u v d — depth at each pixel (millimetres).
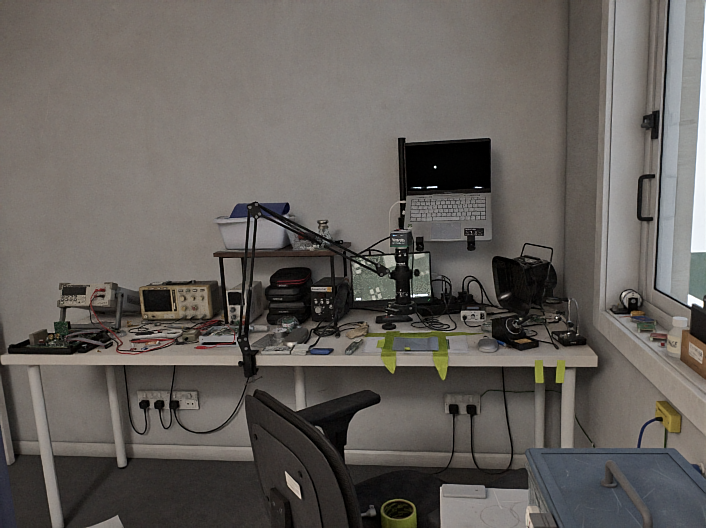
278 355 1814
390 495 1506
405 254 1880
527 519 745
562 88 2126
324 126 2280
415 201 2151
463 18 2131
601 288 1700
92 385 2656
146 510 2251
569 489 686
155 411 2633
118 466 2579
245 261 1747
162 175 2417
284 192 2353
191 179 2401
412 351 1782
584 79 1882
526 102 2153
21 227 2559
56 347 1958
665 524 613
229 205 2398
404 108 2222
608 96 1601
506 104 2164
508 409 2384
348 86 2237
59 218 2523
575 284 2063
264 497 1342
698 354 1170
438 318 2153
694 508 638
